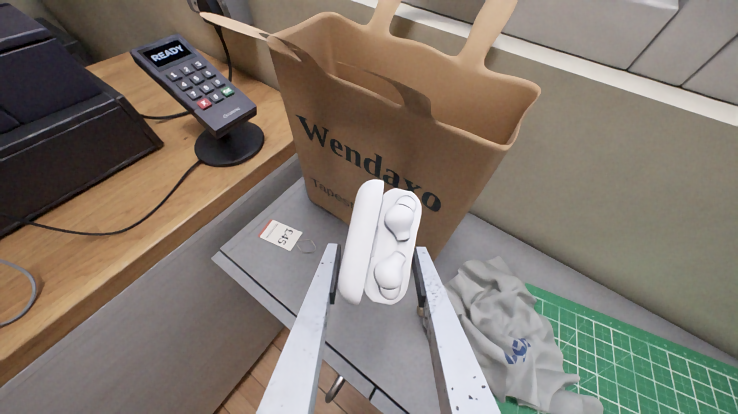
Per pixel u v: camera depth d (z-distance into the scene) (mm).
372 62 324
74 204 417
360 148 303
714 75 246
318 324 102
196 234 441
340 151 332
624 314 413
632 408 341
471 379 87
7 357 300
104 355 409
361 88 227
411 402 337
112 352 419
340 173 370
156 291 431
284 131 538
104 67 645
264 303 401
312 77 262
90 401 431
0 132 345
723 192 269
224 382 843
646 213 326
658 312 415
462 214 272
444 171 247
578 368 365
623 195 328
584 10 268
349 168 347
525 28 305
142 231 395
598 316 406
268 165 503
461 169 228
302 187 531
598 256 410
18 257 364
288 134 534
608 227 368
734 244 293
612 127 287
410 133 238
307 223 483
